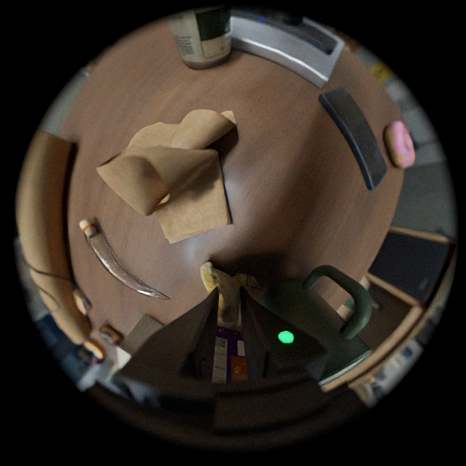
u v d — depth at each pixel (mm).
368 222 107
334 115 73
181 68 61
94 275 118
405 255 365
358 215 105
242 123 84
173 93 71
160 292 121
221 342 110
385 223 108
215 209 84
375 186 87
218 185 84
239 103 78
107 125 71
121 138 79
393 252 469
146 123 78
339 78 59
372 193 98
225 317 73
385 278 461
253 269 114
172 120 80
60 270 85
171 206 82
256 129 85
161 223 83
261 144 89
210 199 84
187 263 112
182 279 116
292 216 104
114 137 77
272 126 85
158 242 106
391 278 415
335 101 65
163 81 64
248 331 52
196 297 122
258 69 65
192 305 125
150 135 64
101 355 192
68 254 109
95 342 213
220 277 78
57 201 68
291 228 106
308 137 86
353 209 103
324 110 77
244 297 71
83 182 85
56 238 76
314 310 67
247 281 99
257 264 113
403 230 434
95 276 118
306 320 62
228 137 87
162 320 134
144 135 62
